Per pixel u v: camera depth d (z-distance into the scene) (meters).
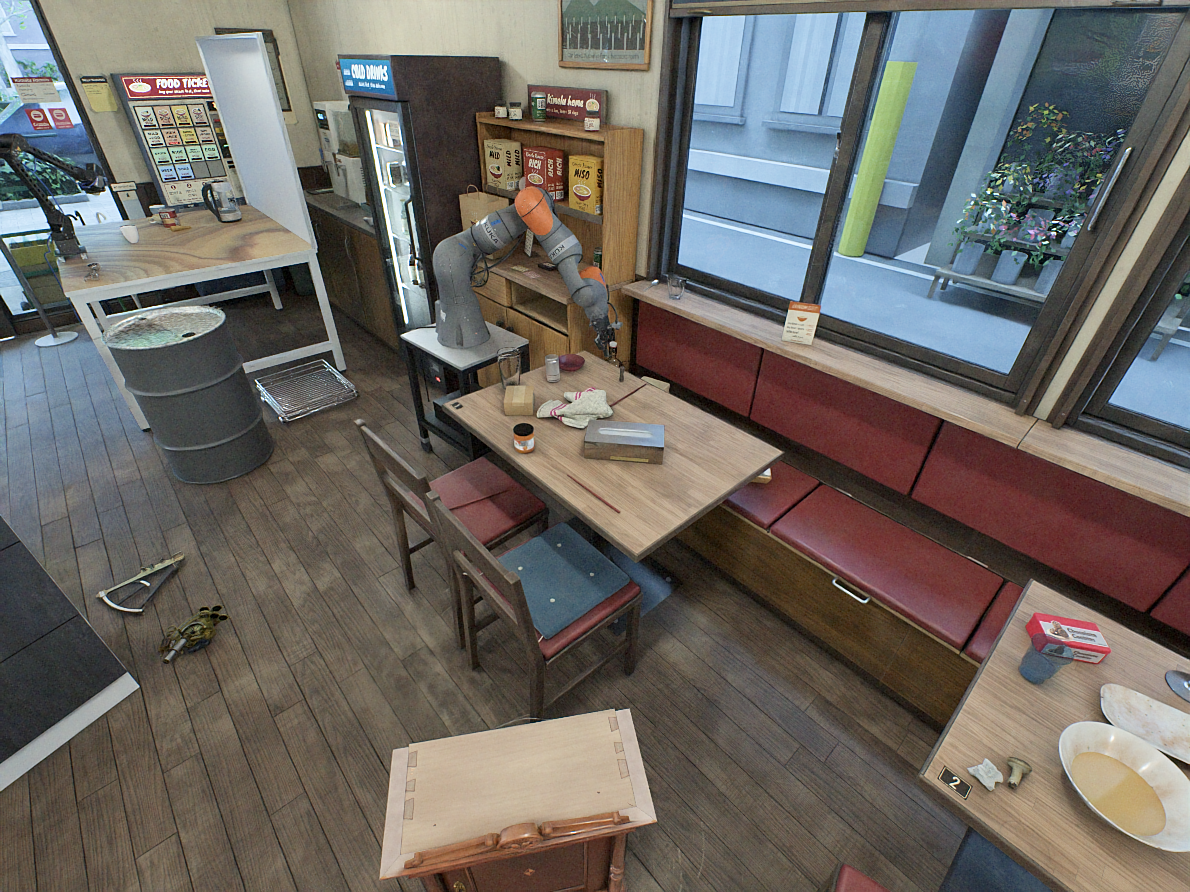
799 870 1.459
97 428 3.063
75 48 3.604
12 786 1.567
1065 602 1.325
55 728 1.637
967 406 1.649
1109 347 1.441
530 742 1.141
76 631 1.596
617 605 1.614
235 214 3.615
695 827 1.532
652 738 1.732
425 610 2.112
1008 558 1.796
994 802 0.959
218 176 4.120
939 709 1.699
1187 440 1.429
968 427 1.597
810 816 1.559
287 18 4.278
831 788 1.621
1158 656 1.205
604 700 1.832
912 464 1.882
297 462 2.849
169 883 1.395
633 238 2.471
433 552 2.358
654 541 1.468
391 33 3.336
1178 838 0.870
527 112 2.716
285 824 1.513
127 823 1.503
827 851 1.489
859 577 1.732
